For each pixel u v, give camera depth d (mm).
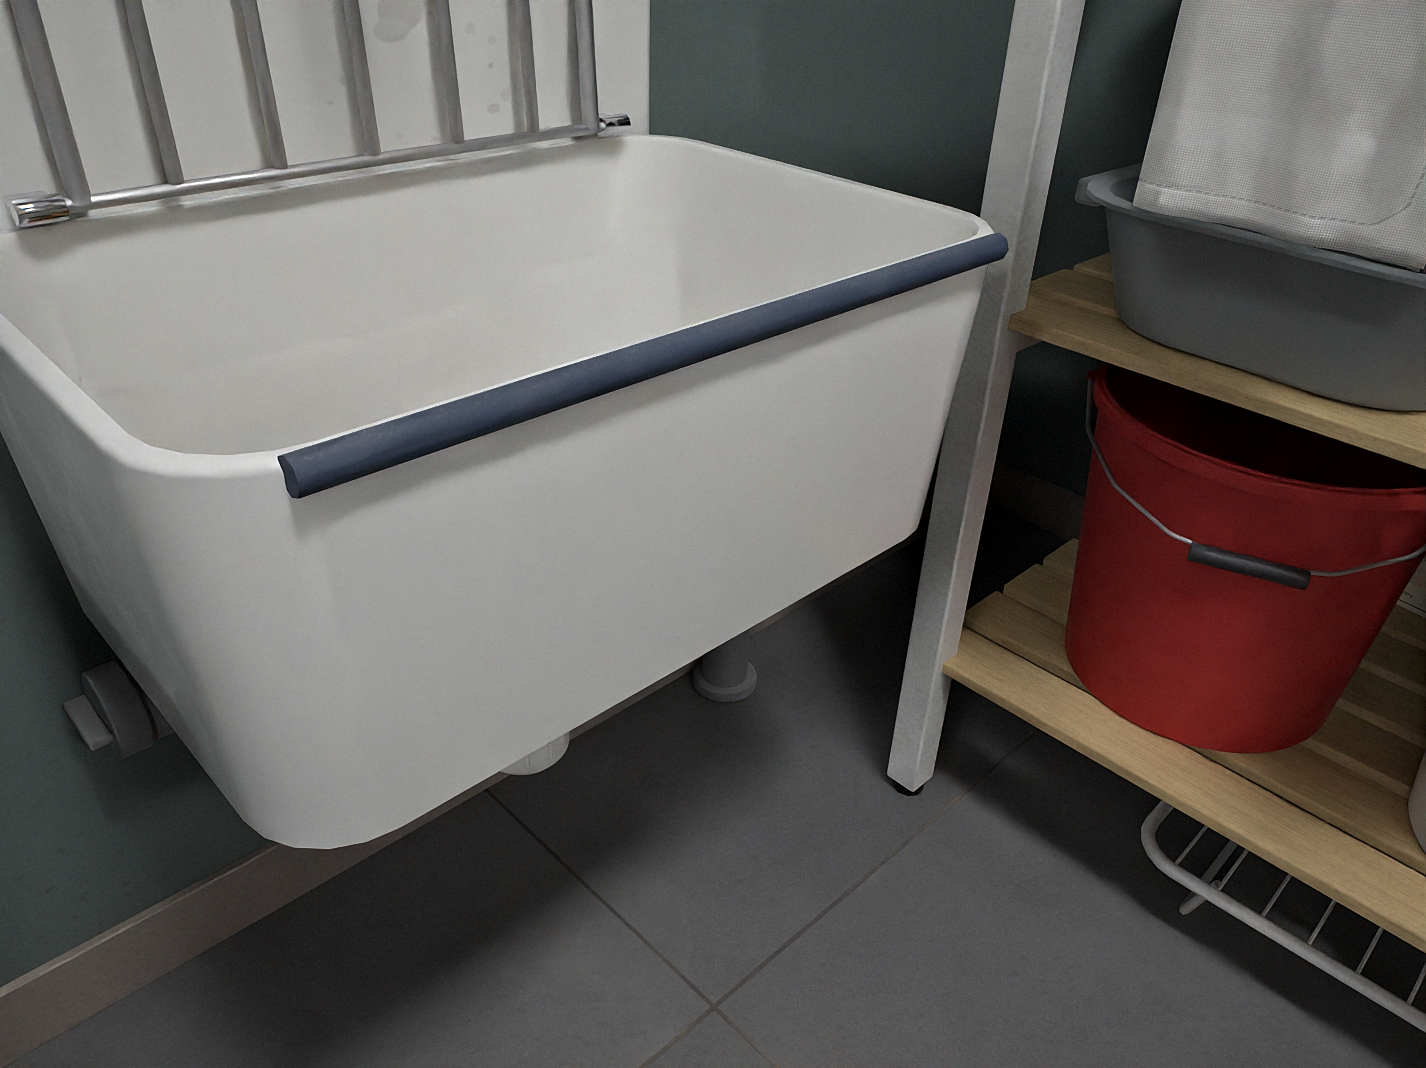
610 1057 811
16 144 543
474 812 1016
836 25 966
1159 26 1168
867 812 1035
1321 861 781
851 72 1006
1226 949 915
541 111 753
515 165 742
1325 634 796
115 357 604
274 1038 813
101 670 678
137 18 539
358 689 420
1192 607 812
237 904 879
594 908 928
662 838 998
